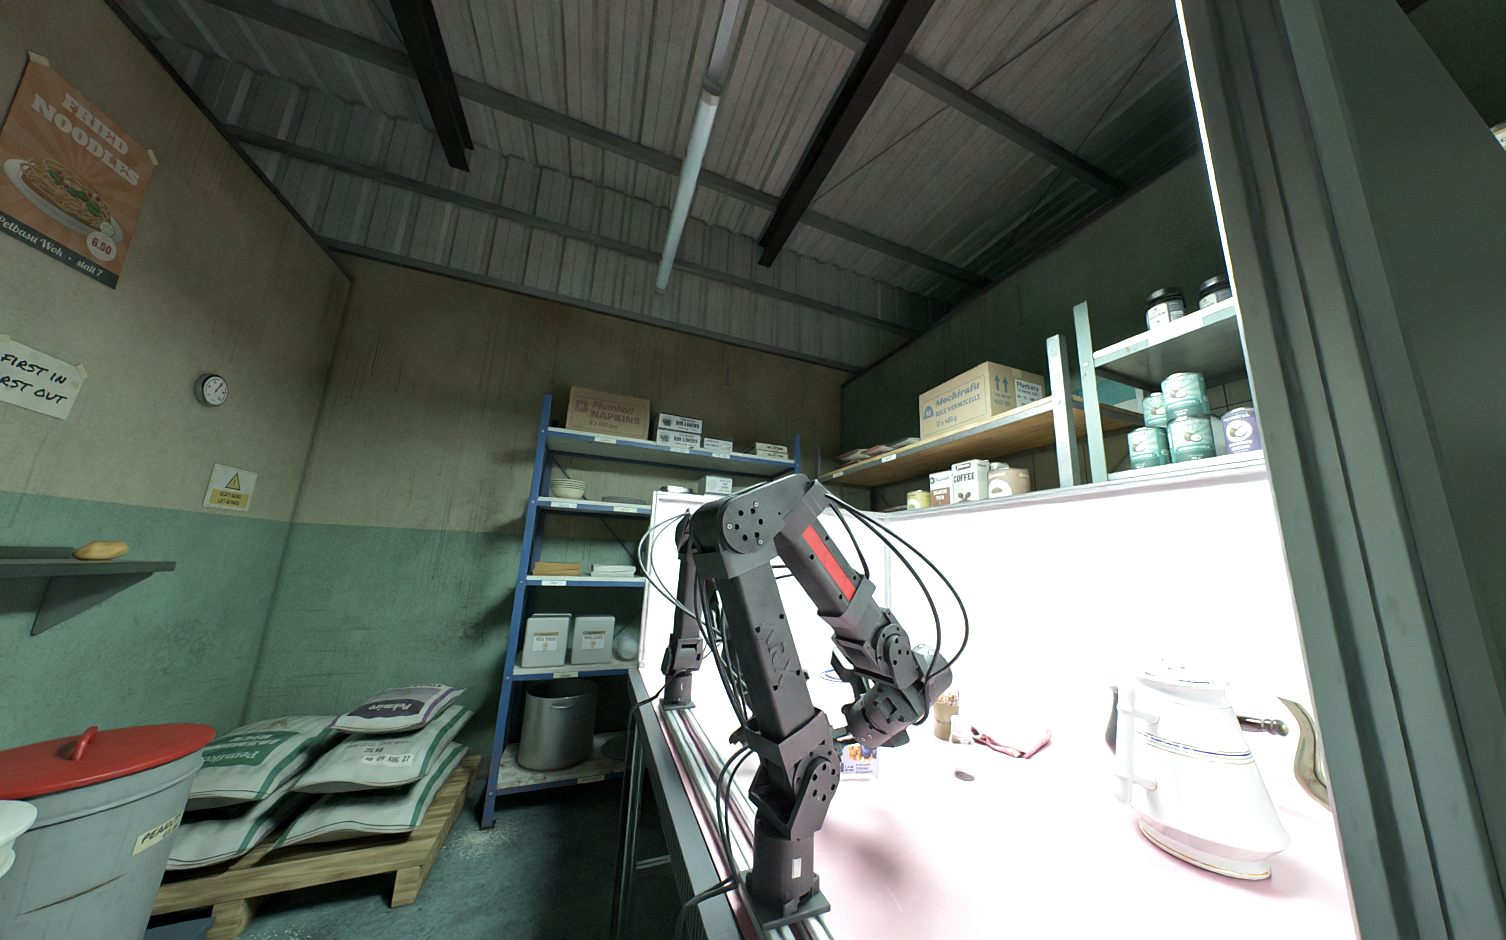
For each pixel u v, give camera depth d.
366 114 2.395
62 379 1.088
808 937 0.383
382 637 2.028
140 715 1.383
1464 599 0.086
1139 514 0.969
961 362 2.200
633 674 1.254
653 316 2.856
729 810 0.586
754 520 0.411
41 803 0.868
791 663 0.430
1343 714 0.098
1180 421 0.998
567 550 2.393
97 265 1.133
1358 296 0.103
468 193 2.534
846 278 3.566
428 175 2.467
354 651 1.982
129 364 1.237
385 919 1.279
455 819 1.744
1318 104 0.112
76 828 0.897
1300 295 0.114
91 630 1.218
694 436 2.368
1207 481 0.866
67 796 0.890
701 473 2.766
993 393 1.505
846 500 3.078
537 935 1.245
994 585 1.297
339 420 2.098
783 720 0.416
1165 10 1.867
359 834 1.399
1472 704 0.084
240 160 1.511
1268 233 0.121
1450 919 0.084
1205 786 0.509
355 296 2.205
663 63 2.140
